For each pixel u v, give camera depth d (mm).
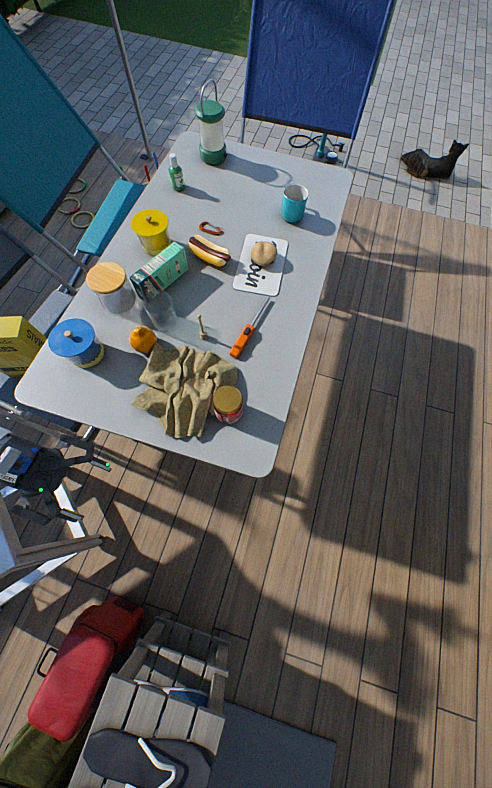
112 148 2228
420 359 1695
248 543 1322
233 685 1145
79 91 2464
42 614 1199
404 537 1358
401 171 2276
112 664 946
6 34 1080
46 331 1166
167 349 867
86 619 989
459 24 3181
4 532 813
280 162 1191
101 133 2285
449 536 1368
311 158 2285
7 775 776
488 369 1690
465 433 1548
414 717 1135
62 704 850
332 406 1570
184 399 766
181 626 1107
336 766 1077
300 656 1186
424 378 1652
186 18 2976
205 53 2758
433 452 1505
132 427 785
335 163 2270
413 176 2261
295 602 1251
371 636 1220
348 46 1313
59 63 2597
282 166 1183
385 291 1858
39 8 2875
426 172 2214
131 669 792
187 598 1239
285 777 1057
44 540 1292
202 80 2598
